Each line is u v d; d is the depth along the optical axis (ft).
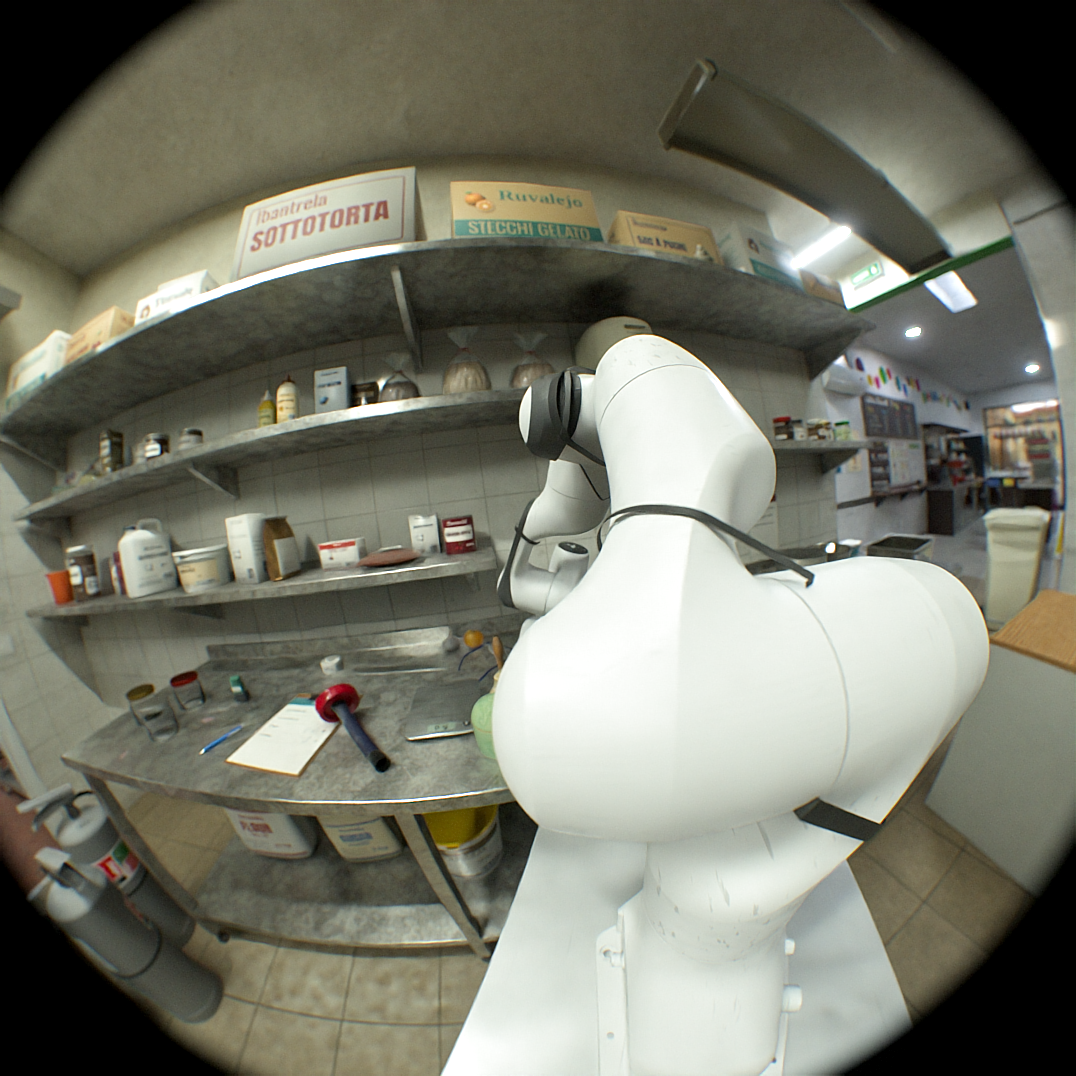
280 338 2.781
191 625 3.111
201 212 2.580
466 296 2.931
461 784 1.506
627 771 0.260
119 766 1.039
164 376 2.465
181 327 1.911
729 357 4.231
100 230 1.616
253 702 2.252
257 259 1.930
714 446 0.470
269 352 2.962
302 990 1.015
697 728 0.258
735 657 0.288
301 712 2.156
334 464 3.407
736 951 0.269
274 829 2.138
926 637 0.232
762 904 0.261
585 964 0.509
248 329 2.414
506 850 2.639
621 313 3.570
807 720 0.237
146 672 2.935
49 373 1.462
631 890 0.752
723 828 0.255
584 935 0.610
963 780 1.401
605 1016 0.329
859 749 0.217
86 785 1.724
